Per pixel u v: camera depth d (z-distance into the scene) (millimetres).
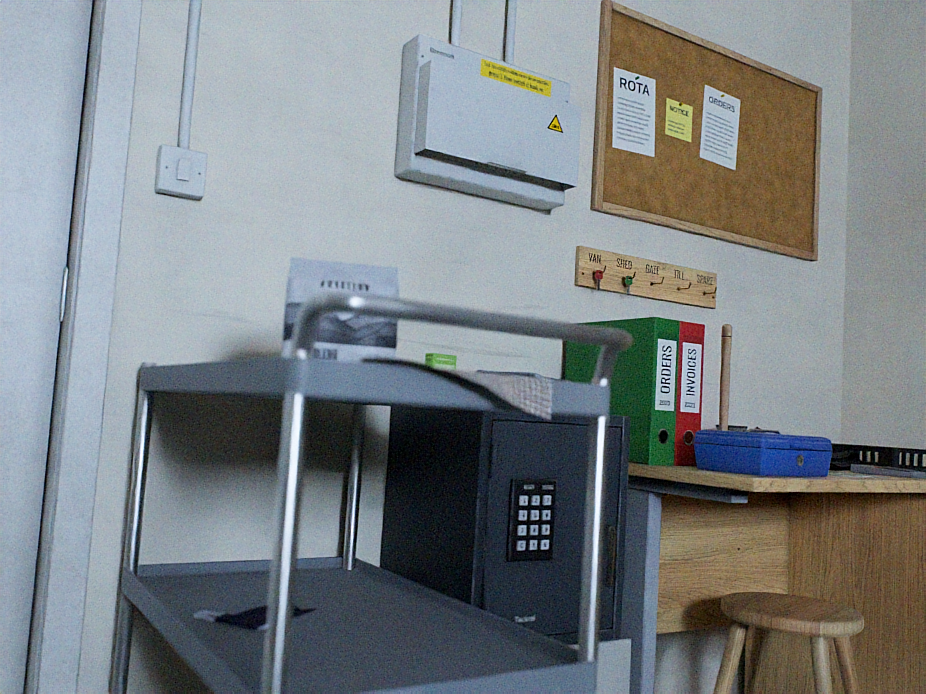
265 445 1668
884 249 2596
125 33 1541
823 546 2171
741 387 2422
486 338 1958
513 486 1531
